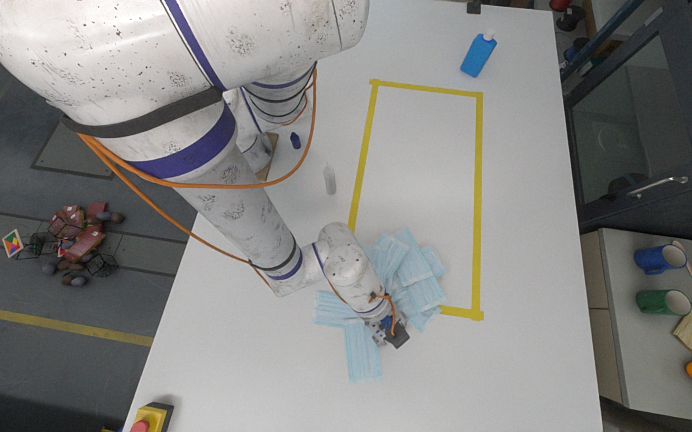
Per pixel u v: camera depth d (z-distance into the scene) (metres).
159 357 0.786
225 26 0.195
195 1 0.180
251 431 0.726
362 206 0.927
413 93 1.076
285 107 0.549
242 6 0.190
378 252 0.829
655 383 0.841
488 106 1.052
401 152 0.992
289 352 0.786
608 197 0.925
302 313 0.819
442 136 1.011
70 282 1.673
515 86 1.081
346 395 0.750
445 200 0.930
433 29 1.185
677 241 0.975
